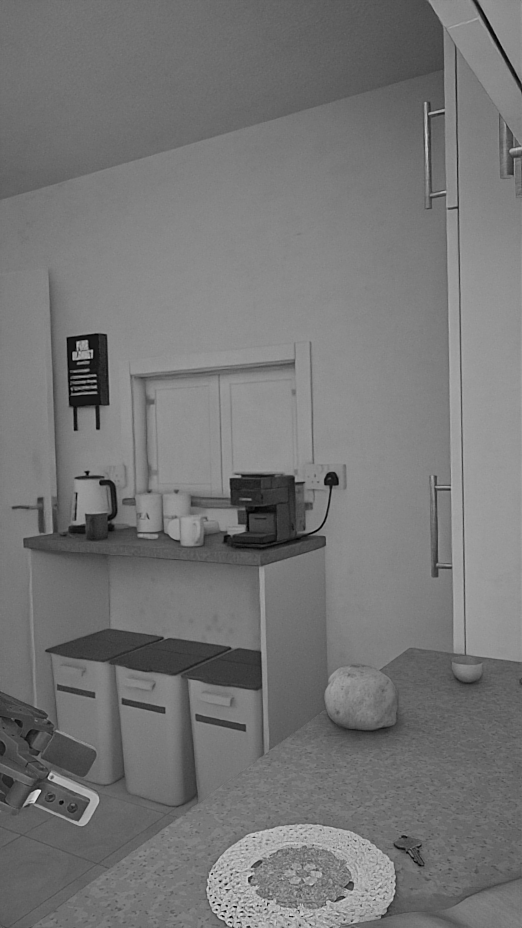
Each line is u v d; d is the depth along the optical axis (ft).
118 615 10.184
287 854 1.912
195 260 9.209
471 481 3.698
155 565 9.789
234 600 9.141
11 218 10.945
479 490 3.679
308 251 8.371
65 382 10.513
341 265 8.164
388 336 7.913
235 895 1.747
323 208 8.247
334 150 8.143
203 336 9.200
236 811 2.174
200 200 9.126
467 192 3.641
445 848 1.949
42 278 9.866
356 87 7.809
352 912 1.673
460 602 3.761
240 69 7.368
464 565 3.760
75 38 6.729
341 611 8.366
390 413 7.942
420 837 2.006
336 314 8.224
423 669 3.460
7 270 11.045
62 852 7.337
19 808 1.455
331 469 8.246
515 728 2.734
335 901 1.737
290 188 8.455
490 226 3.590
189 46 6.916
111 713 8.720
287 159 8.457
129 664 8.333
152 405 9.981
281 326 8.603
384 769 2.424
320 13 6.439
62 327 10.493
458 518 3.746
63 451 10.600
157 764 8.240
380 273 7.927
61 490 10.659
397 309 7.845
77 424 10.221
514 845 1.954
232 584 9.145
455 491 3.748
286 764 2.481
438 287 7.600
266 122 8.580
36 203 10.652
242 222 8.818
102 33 6.660
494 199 3.574
